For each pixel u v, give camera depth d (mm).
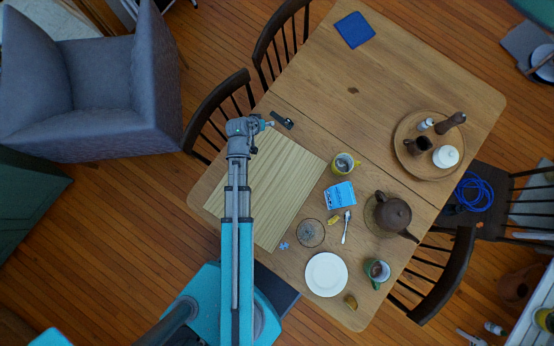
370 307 1203
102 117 1358
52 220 1982
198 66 2151
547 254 1903
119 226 1980
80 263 1943
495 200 1572
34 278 1927
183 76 2139
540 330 1506
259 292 1082
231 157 967
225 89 1222
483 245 1979
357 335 1890
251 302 892
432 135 1280
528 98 2136
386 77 1350
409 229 1250
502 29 2215
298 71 1350
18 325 1767
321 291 1196
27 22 1469
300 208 1259
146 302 1910
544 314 1467
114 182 2023
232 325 874
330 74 1350
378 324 1901
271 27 1255
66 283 1924
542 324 1464
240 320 879
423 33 2205
